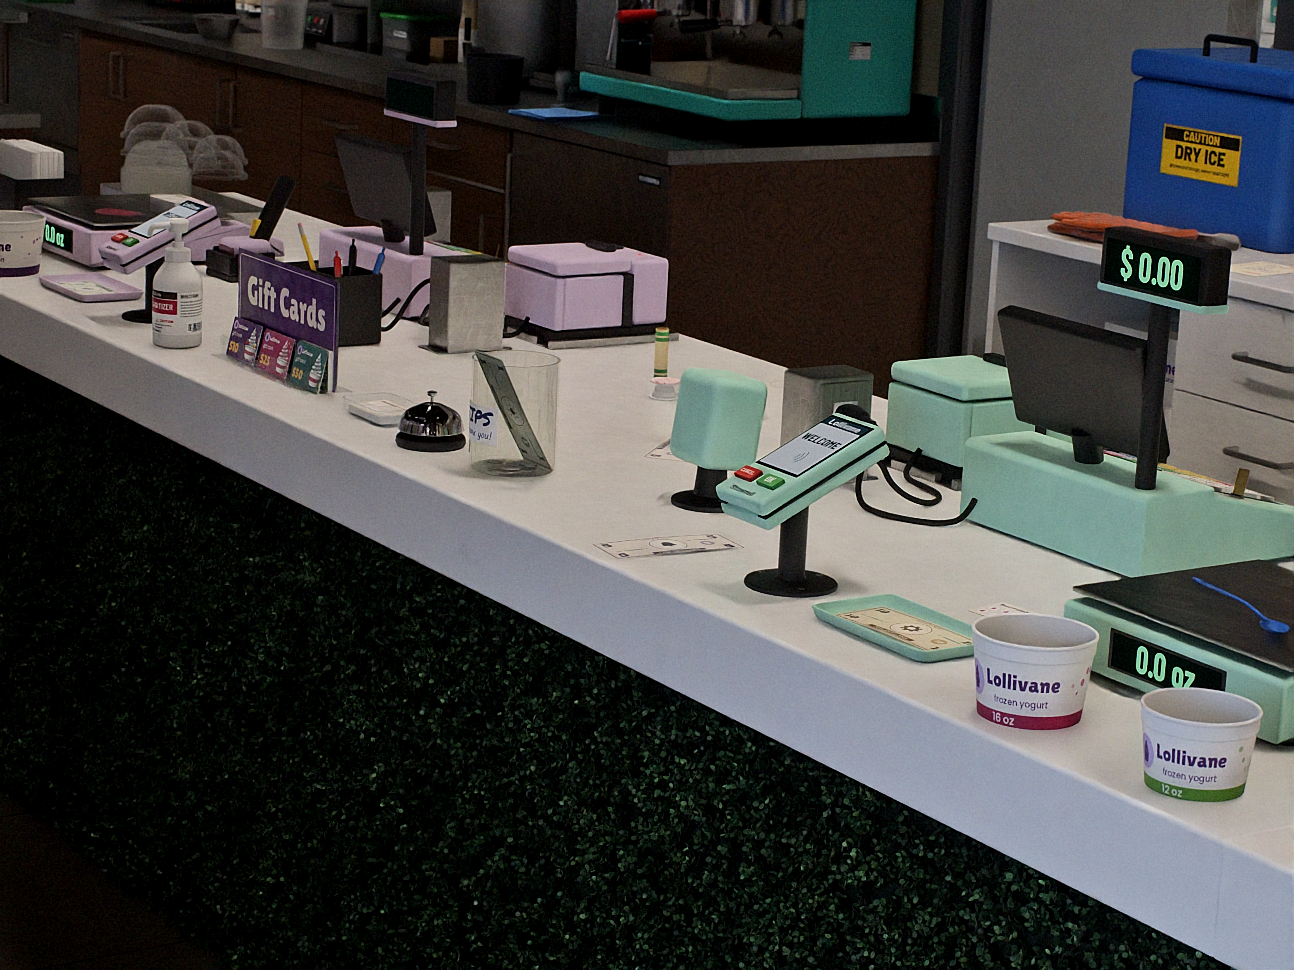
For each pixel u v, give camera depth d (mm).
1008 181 6646
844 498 3352
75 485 4377
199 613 4077
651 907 3167
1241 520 3100
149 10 9143
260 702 3924
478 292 4087
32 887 4384
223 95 8050
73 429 4425
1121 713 2602
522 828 3360
